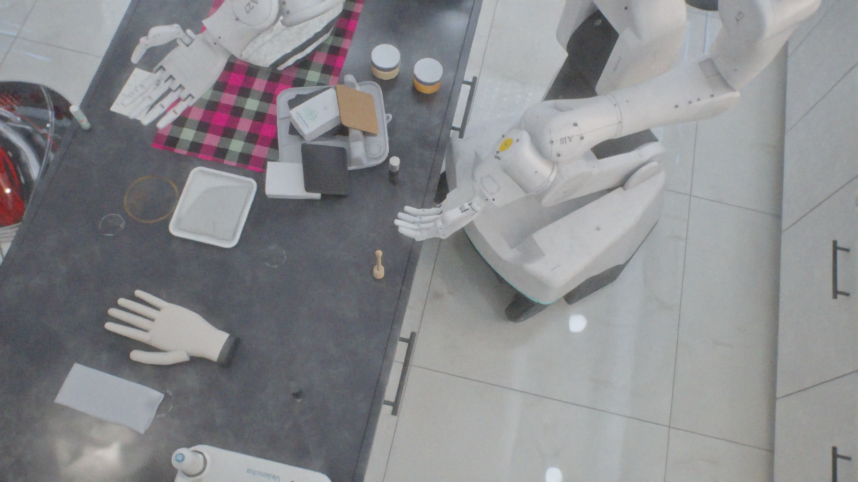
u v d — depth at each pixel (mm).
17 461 1212
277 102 1500
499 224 2055
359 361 1320
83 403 1254
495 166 1194
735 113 2629
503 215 2066
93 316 1314
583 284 2129
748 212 2476
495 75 2612
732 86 1198
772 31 999
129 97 1136
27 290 1323
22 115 1652
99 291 1333
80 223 1380
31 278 1332
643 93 1218
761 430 2192
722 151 2562
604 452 2131
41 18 2556
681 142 2564
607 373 2222
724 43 1128
